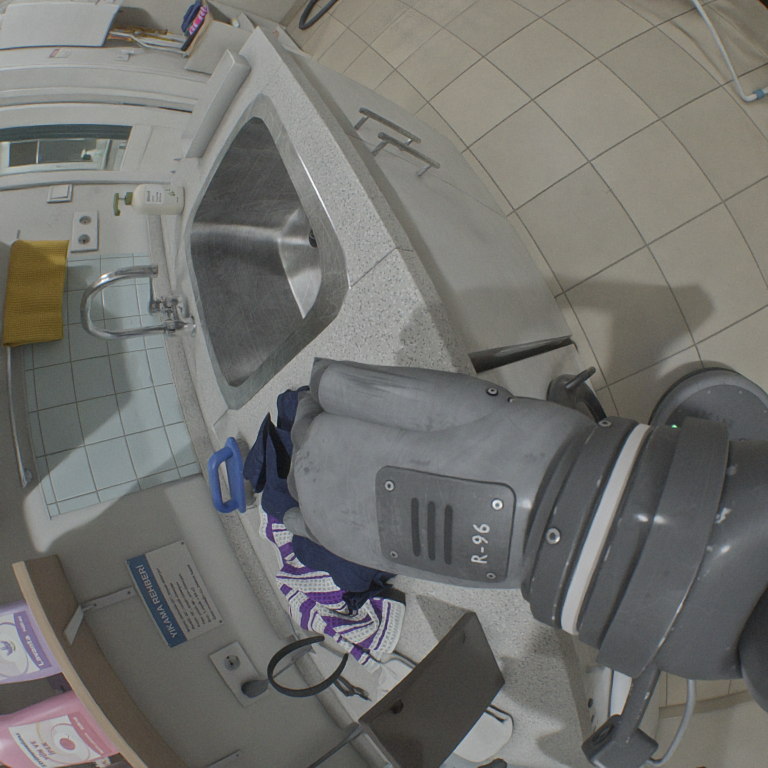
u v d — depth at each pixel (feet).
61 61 2.070
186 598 1.955
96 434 1.954
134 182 2.752
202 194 2.072
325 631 1.720
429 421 0.319
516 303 2.080
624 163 2.456
